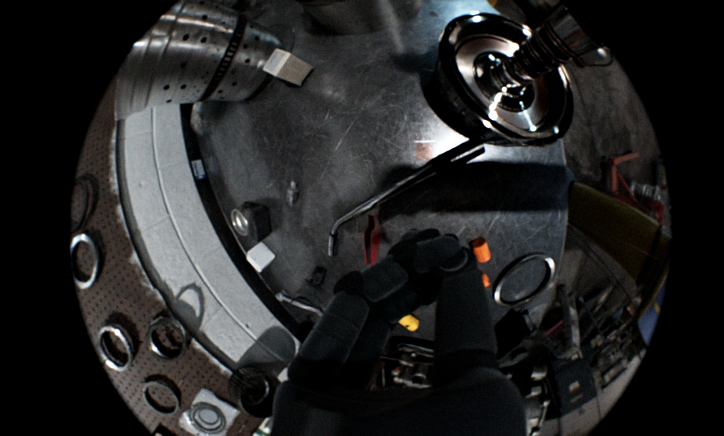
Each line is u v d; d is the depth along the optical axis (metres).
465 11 0.092
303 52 0.218
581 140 0.494
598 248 0.706
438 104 0.228
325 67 0.234
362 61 0.216
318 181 0.357
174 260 0.303
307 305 0.595
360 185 0.337
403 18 0.136
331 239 0.383
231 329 0.425
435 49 0.172
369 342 0.092
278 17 0.151
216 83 0.152
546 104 0.119
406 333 0.523
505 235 0.293
